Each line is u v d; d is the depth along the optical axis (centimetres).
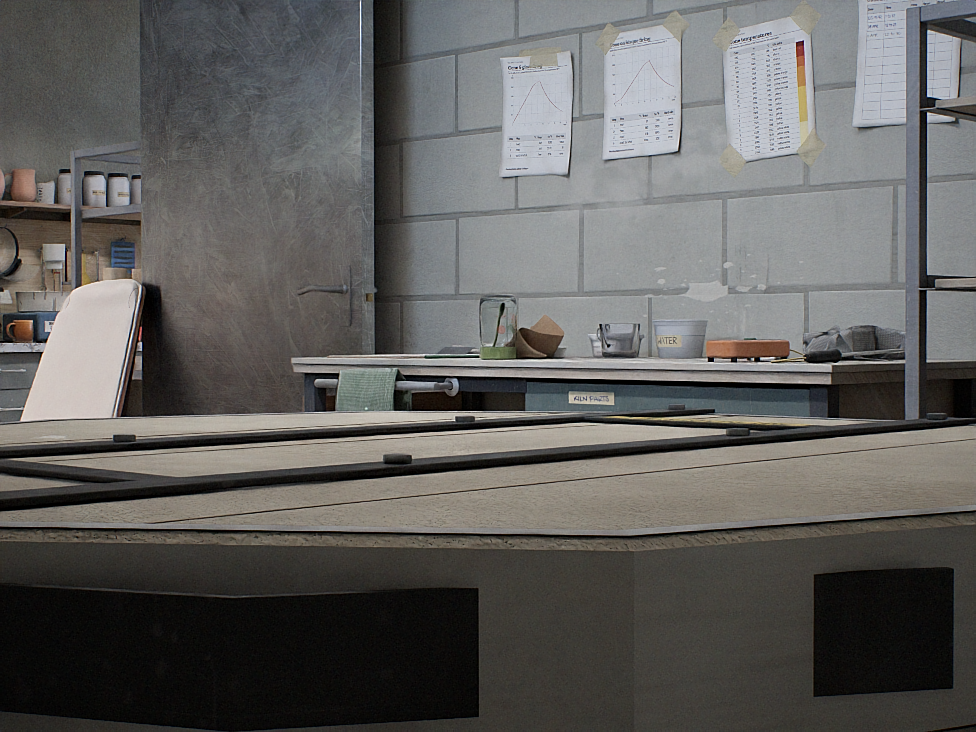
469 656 44.4
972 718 49.8
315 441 84.9
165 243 446.4
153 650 43.6
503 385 307.0
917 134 249.9
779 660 46.2
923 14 248.8
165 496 56.0
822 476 63.3
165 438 81.8
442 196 394.9
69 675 44.5
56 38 737.4
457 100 391.1
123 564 45.8
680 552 44.5
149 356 460.6
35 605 44.8
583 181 363.2
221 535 45.7
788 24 324.6
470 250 388.6
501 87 380.5
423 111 399.2
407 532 45.6
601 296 360.3
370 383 321.6
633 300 353.8
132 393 769.2
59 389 459.4
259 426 99.0
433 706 44.2
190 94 436.3
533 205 373.9
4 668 45.2
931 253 303.5
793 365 259.2
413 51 401.4
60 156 739.6
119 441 79.0
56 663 44.6
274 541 45.3
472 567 44.4
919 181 249.8
